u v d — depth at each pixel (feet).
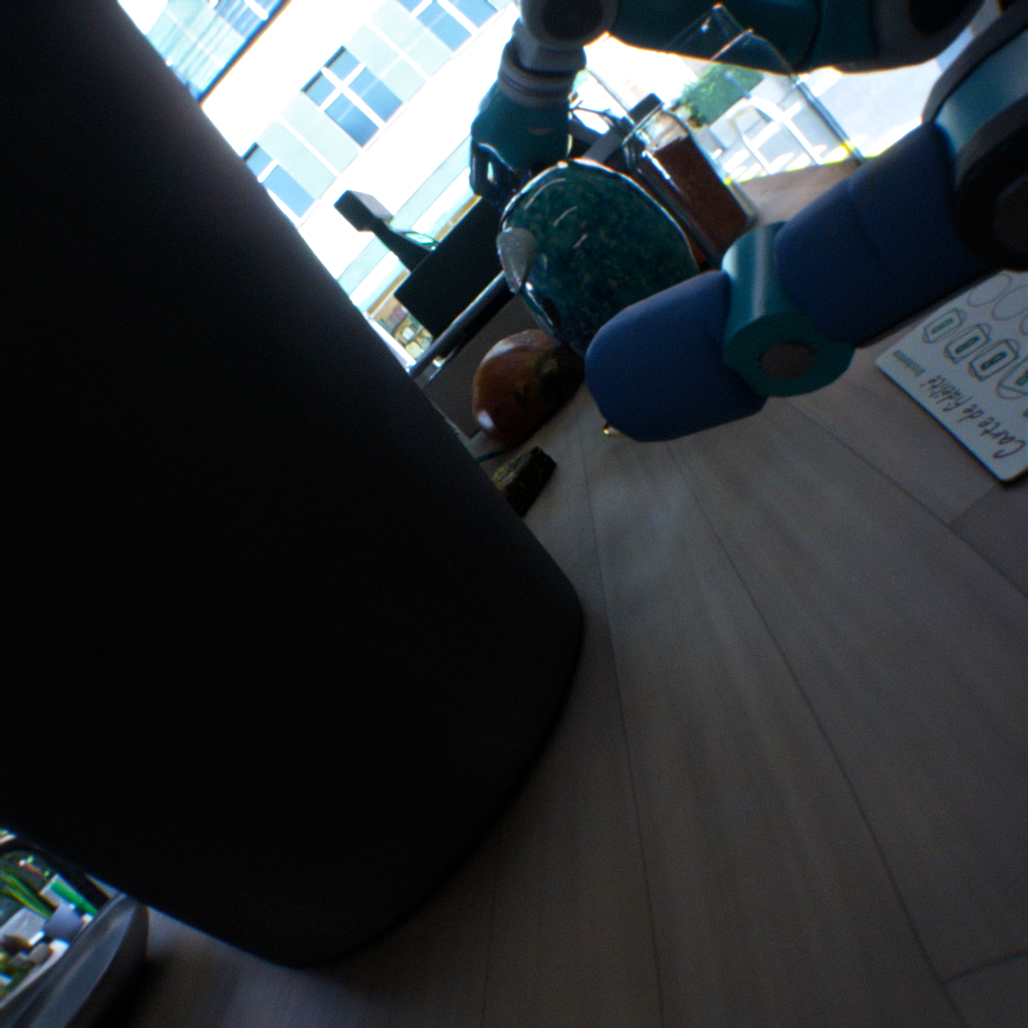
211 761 0.511
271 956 0.628
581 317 1.265
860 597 0.468
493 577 0.650
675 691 0.549
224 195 0.610
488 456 1.820
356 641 0.549
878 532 0.502
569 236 1.208
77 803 0.505
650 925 0.399
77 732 0.482
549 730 0.649
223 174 0.628
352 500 0.573
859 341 0.228
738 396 0.255
